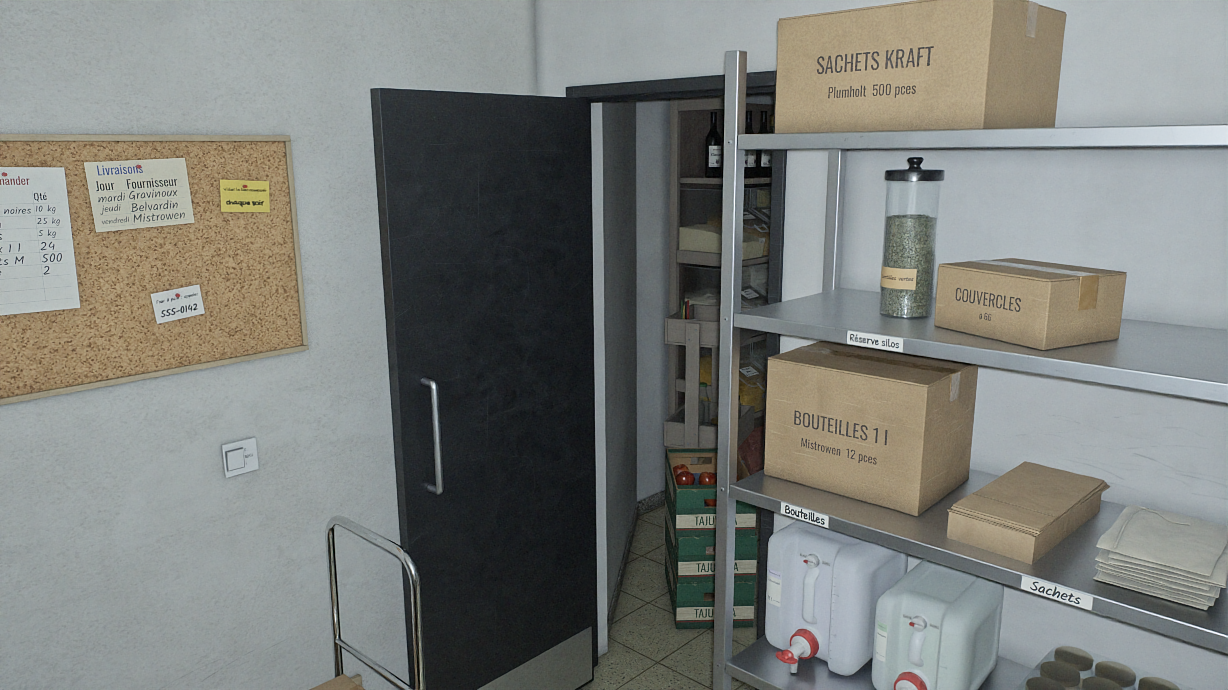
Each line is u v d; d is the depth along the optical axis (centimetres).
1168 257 167.6
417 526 238.3
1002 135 140.8
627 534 399.3
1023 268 156.8
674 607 342.6
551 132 252.6
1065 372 140.3
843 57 163.3
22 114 179.3
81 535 199.1
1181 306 167.5
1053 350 146.7
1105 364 137.1
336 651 243.5
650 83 244.2
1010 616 200.7
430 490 237.9
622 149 349.7
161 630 215.6
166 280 203.2
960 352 151.4
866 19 159.0
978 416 197.9
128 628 209.7
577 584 289.9
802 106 171.2
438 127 224.5
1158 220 167.7
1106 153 171.7
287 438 232.5
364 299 243.2
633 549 404.6
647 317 426.2
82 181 187.8
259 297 220.0
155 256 200.7
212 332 212.7
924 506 175.7
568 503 280.9
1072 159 176.0
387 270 221.4
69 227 186.9
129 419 203.0
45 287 185.4
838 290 210.2
